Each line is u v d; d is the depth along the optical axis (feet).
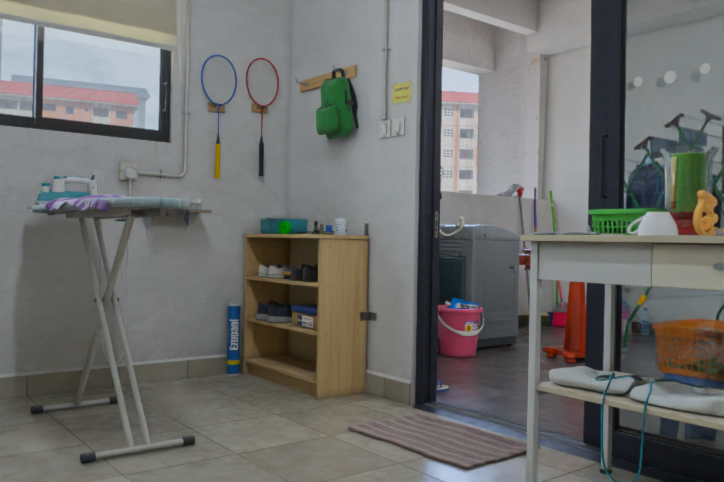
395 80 10.898
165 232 11.890
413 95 10.559
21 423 8.970
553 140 22.031
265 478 7.115
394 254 10.855
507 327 16.585
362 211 11.514
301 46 13.069
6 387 10.344
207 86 12.336
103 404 10.102
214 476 7.141
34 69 10.803
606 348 7.448
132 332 11.555
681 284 5.517
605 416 7.443
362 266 11.231
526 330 19.805
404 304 10.651
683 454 7.270
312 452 8.026
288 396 10.887
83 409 9.782
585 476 7.348
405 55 10.718
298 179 13.078
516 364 14.170
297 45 13.180
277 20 13.206
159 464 7.479
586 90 21.093
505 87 23.198
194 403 10.292
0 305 10.312
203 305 12.340
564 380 6.540
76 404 9.772
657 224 5.765
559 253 6.448
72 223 10.941
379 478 7.183
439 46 10.603
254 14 12.899
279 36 13.238
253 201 12.937
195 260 12.236
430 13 10.479
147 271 11.702
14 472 7.107
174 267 11.998
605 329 7.462
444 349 15.011
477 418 9.642
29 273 10.558
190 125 12.147
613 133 7.986
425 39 10.485
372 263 11.285
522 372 13.292
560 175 21.803
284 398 10.744
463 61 22.634
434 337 10.608
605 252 6.067
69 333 10.931
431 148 10.523
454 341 14.848
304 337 12.717
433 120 10.542
